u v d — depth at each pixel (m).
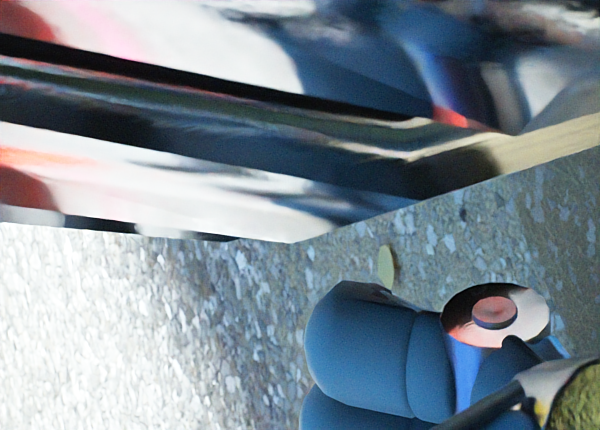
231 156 0.149
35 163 0.152
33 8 0.117
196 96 0.148
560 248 0.789
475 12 0.123
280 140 0.152
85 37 0.121
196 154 0.147
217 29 0.121
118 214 0.172
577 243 0.777
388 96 0.134
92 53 0.143
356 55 0.127
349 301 0.202
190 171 0.152
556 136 0.171
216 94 0.149
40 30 0.120
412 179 0.159
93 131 0.142
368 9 0.121
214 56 0.125
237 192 0.160
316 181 0.153
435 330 0.195
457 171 0.163
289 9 0.119
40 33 0.120
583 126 0.174
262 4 0.118
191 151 0.147
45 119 0.139
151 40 0.122
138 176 0.155
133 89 0.145
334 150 0.155
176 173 0.153
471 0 0.121
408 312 0.198
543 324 0.190
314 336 0.203
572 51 0.130
